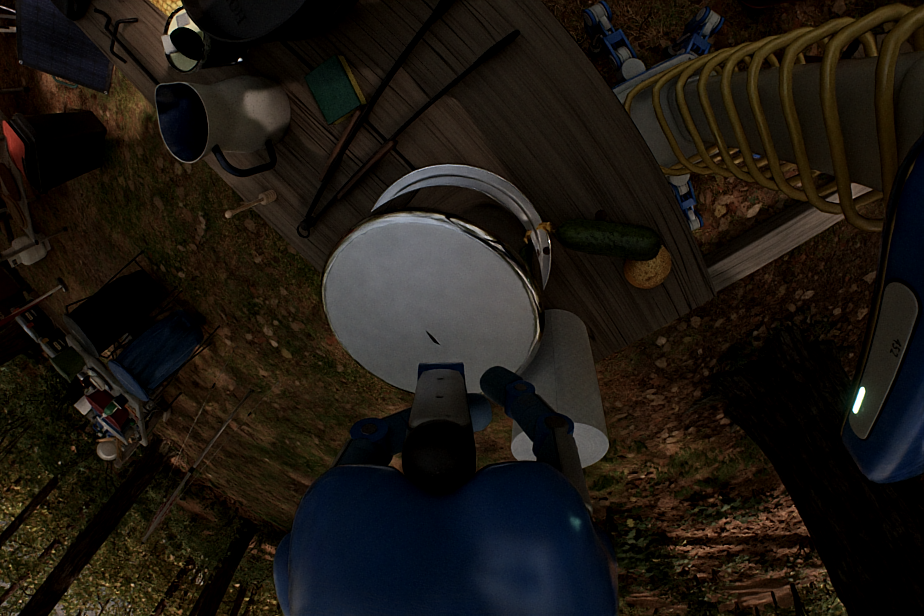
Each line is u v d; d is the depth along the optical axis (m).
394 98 0.354
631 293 0.468
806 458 0.890
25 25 0.500
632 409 1.732
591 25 0.588
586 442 0.349
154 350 1.506
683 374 1.505
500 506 0.057
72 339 1.309
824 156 0.259
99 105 1.008
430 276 0.309
